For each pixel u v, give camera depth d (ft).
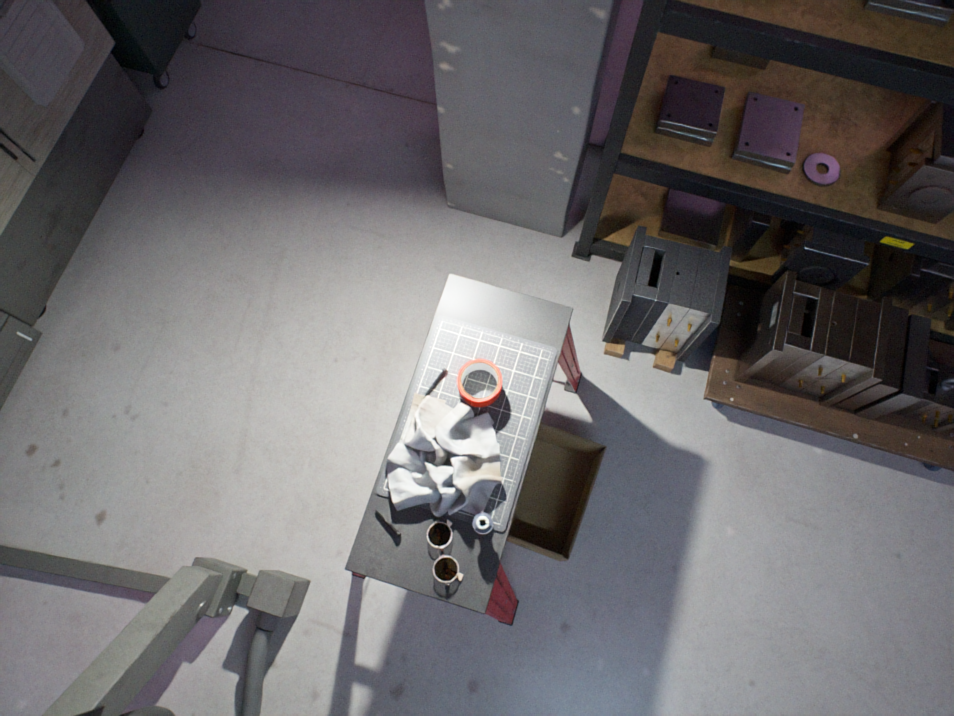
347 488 6.712
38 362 7.081
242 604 6.368
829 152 5.780
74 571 6.333
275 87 8.182
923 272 6.293
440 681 6.182
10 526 6.565
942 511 6.699
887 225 5.571
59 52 6.098
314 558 6.504
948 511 6.700
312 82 8.210
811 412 6.485
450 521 4.702
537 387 4.995
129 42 7.305
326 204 7.691
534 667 6.226
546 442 6.860
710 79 6.002
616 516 6.655
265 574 5.923
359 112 8.081
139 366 7.078
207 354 7.126
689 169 5.710
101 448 6.808
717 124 5.643
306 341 7.181
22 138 6.082
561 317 5.178
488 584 4.577
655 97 5.934
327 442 6.851
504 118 5.872
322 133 7.985
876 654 6.287
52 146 6.503
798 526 6.641
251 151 7.899
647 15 4.229
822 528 6.637
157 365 7.083
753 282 7.090
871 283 7.022
